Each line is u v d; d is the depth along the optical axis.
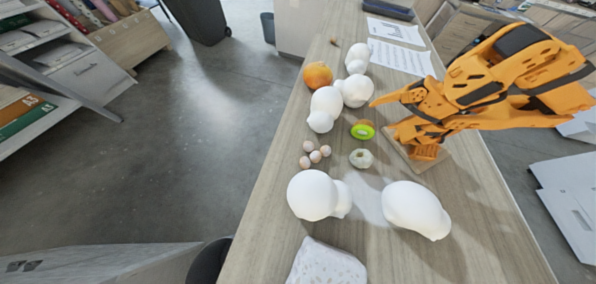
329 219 0.243
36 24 0.905
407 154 0.317
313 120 0.297
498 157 1.577
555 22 1.889
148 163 1.066
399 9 0.833
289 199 0.201
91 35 1.122
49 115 0.929
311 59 0.478
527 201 1.343
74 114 1.177
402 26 0.740
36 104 0.893
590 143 1.938
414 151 0.304
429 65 0.567
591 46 2.004
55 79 0.975
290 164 0.283
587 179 1.175
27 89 0.999
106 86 1.218
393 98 0.233
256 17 2.470
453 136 0.384
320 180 0.201
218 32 1.859
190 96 1.429
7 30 0.882
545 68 0.133
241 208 1.001
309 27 1.589
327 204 0.188
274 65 1.864
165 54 1.689
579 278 1.068
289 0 1.424
